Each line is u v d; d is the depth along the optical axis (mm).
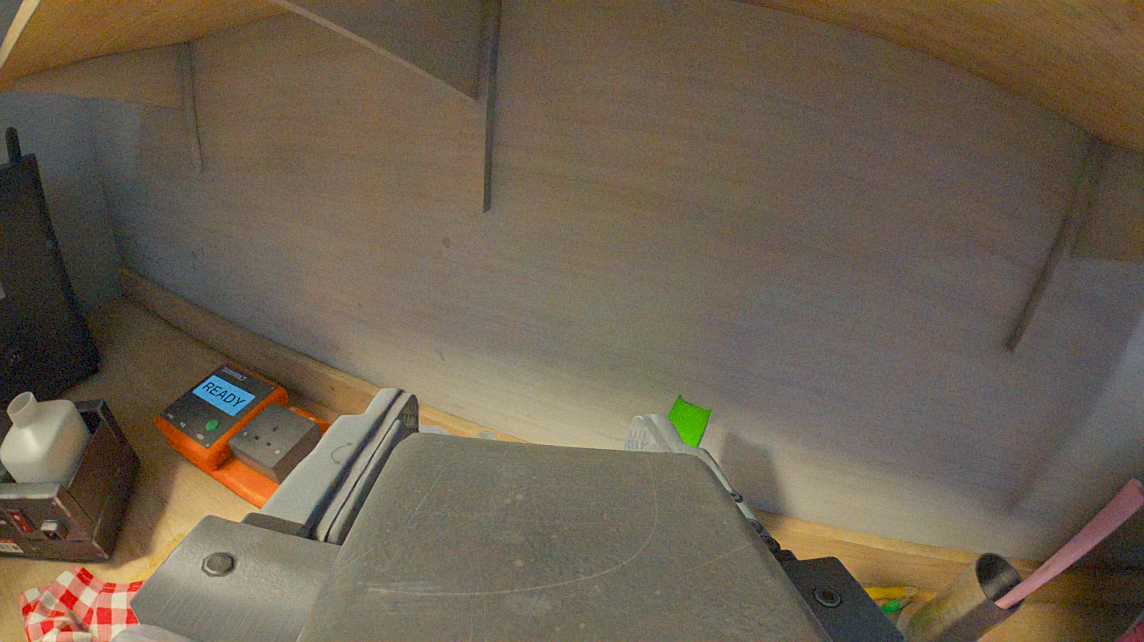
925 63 208
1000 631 326
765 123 267
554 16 273
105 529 292
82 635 187
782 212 292
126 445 374
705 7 241
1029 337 247
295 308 523
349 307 483
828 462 378
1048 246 222
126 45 261
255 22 336
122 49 274
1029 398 276
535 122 317
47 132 448
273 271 505
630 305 368
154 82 352
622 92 287
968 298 267
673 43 260
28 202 332
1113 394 235
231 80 382
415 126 348
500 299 407
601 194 330
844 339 319
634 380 403
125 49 280
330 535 62
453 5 240
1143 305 194
